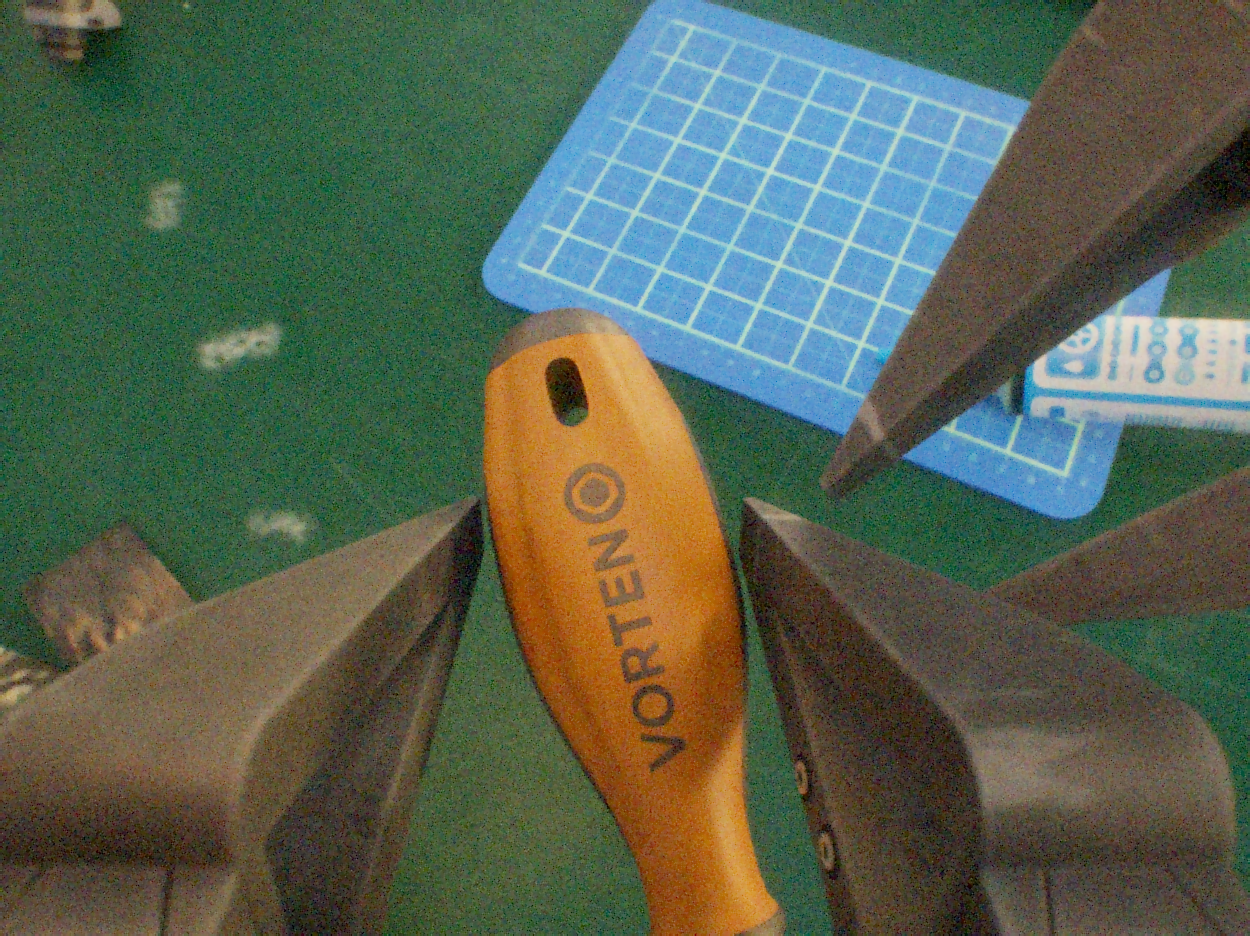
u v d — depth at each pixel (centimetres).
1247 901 6.9
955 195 47.4
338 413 44.1
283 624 9.2
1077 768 7.1
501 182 49.1
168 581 40.0
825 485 12.8
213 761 7.0
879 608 9.8
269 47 53.6
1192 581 10.1
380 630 10.0
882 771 11.2
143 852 7.0
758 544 13.5
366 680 9.7
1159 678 38.0
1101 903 6.9
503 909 35.5
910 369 12.0
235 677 8.0
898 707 8.6
